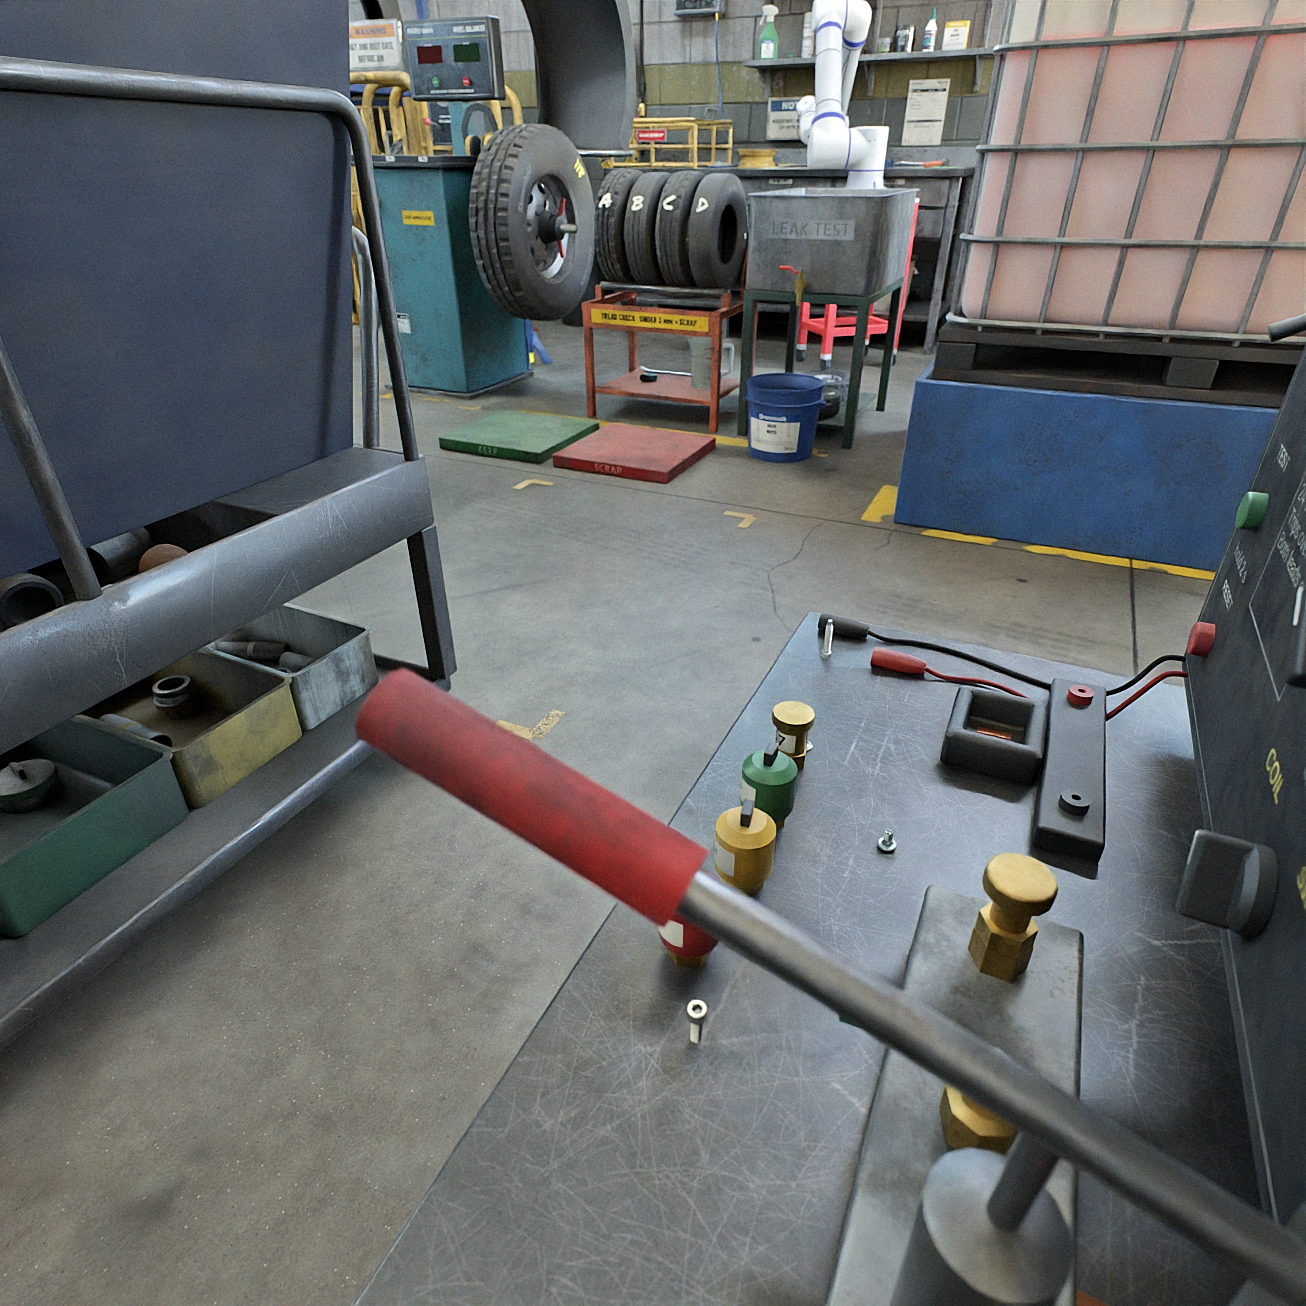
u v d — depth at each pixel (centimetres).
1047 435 221.4
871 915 49.6
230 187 93.4
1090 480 222.1
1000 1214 23.3
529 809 22.8
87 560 83.8
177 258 91.4
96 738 118.6
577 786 23.2
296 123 97.5
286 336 108.9
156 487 101.1
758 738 64.6
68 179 78.9
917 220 431.2
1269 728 42.7
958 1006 39.8
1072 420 217.3
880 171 391.9
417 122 462.6
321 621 146.9
